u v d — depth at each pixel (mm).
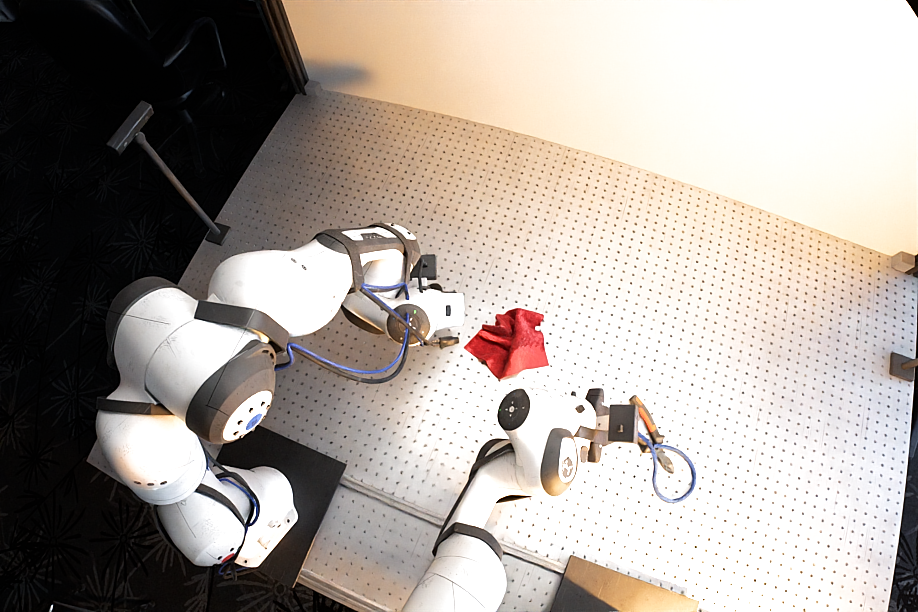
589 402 883
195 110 2464
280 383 1150
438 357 1128
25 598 1852
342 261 630
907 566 1519
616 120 1125
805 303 1067
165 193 2473
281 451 1070
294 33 1261
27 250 2483
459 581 598
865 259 1083
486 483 804
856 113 817
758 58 820
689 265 1133
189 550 654
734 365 1042
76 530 1931
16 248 2501
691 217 1174
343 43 1238
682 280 1122
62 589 1851
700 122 1017
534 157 1281
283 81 2505
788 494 937
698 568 916
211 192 2432
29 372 2218
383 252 725
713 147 1062
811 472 944
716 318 1082
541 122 1240
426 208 1262
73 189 2586
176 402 459
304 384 1143
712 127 1013
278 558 995
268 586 1786
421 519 1026
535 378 1088
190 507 665
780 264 1106
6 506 2001
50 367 2212
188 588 1810
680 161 1150
